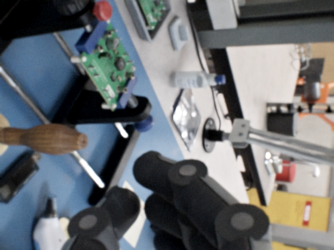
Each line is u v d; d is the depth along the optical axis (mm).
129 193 184
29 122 467
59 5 346
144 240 721
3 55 430
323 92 2680
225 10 826
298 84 2630
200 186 144
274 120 1505
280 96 1727
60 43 481
